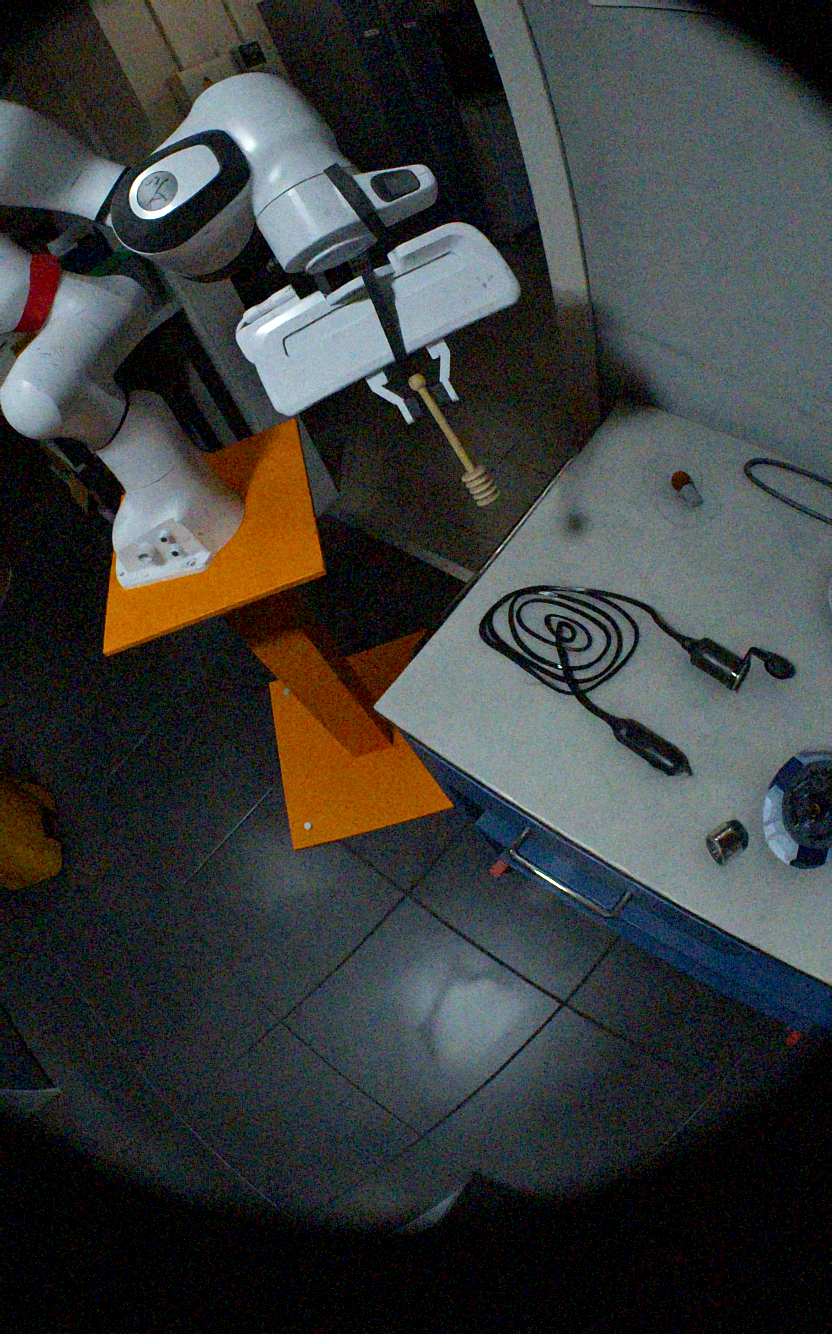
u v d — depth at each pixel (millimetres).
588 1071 844
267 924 1262
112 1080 1032
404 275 392
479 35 2620
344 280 2963
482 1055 940
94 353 589
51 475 2890
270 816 1439
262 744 1573
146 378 1895
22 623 2224
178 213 343
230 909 1307
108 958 1281
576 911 1089
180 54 1655
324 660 1114
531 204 2856
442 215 2593
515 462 1905
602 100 416
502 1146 773
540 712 514
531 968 1040
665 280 557
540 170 535
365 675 1595
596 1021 916
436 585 1714
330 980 1139
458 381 2248
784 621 478
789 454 599
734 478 589
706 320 558
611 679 510
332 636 1717
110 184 429
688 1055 785
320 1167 814
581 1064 861
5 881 1416
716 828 399
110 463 708
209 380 1584
